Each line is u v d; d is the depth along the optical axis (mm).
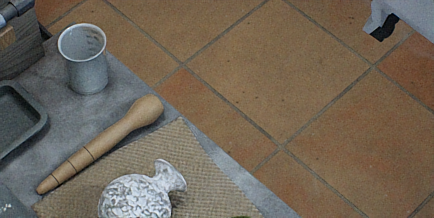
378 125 2159
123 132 1108
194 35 2310
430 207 2037
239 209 1070
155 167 1052
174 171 1029
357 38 2303
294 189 2067
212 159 1110
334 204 2045
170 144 1120
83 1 2378
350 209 2037
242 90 2217
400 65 2256
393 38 2302
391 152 2118
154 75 2243
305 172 2091
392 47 2288
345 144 2131
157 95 1162
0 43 1010
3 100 1153
